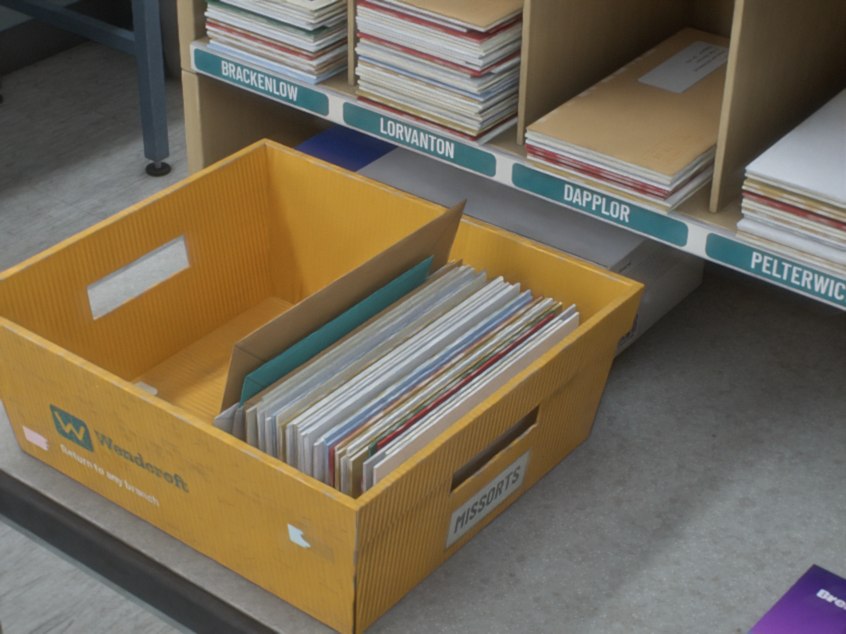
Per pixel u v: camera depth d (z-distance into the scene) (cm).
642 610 100.0
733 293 131.1
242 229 124.9
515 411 99.9
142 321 118.6
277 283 128.5
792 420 116.8
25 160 320.9
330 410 98.2
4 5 323.8
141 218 116.2
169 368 120.5
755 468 112.0
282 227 126.3
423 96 113.5
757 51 101.3
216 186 121.5
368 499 88.9
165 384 118.8
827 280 99.8
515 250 113.1
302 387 100.1
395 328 106.4
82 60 361.4
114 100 344.4
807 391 119.8
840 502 109.1
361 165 129.4
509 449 103.2
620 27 118.1
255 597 100.4
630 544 105.1
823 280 100.0
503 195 125.6
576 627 98.6
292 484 90.9
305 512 91.7
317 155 130.7
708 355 123.6
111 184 313.1
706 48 119.9
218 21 124.5
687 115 110.3
